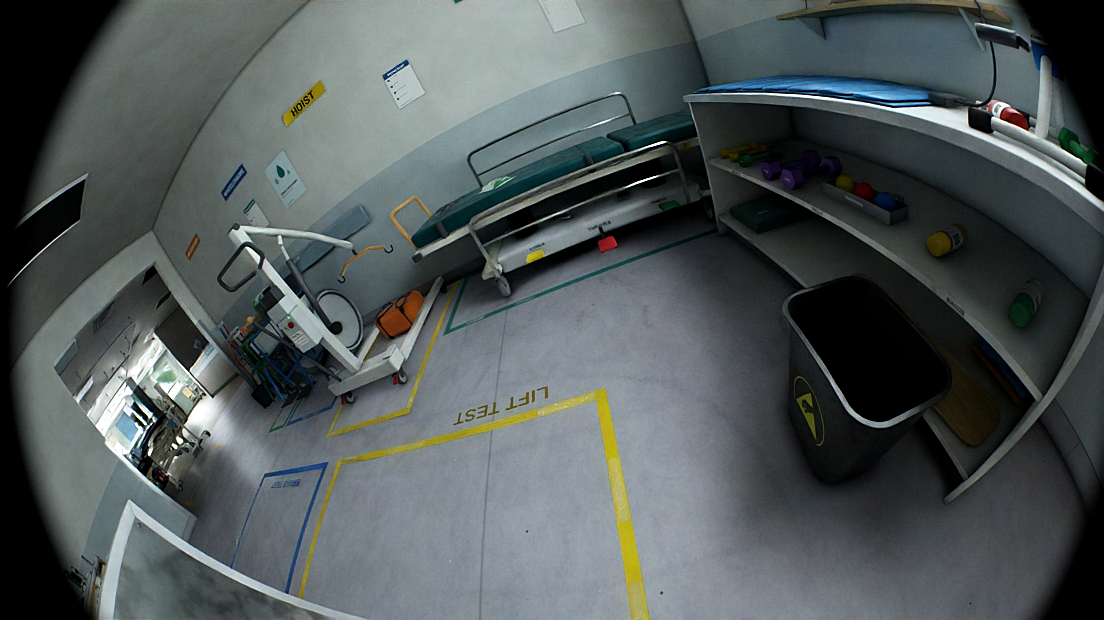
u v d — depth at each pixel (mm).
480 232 2357
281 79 1332
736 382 936
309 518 1134
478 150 1891
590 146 1611
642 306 1403
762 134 1244
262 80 1275
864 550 424
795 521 568
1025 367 166
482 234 2368
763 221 1234
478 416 1277
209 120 1275
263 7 723
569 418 1100
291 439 1789
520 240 1887
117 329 1867
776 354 941
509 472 1015
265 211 1947
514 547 801
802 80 688
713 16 1194
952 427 386
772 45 964
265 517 1236
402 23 1329
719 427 853
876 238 544
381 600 742
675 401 983
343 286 2504
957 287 344
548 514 852
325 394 2069
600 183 2193
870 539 433
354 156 1860
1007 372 309
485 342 1680
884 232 544
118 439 3406
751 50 1127
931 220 485
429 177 2053
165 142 946
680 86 1758
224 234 1958
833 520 519
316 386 2270
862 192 617
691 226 1779
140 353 3716
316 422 1808
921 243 461
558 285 1831
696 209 1926
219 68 895
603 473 894
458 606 689
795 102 561
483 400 1340
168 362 6699
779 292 1129
